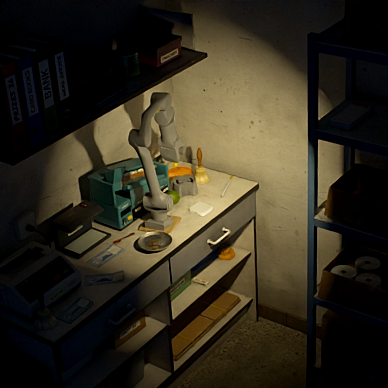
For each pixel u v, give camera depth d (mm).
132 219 3660
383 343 3521
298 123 3678
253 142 3872
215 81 3849
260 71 3677
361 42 2979
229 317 4111
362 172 3510
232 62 3745
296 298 4136
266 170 3899
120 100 3245
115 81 3411
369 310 3447
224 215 3742
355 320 3619
